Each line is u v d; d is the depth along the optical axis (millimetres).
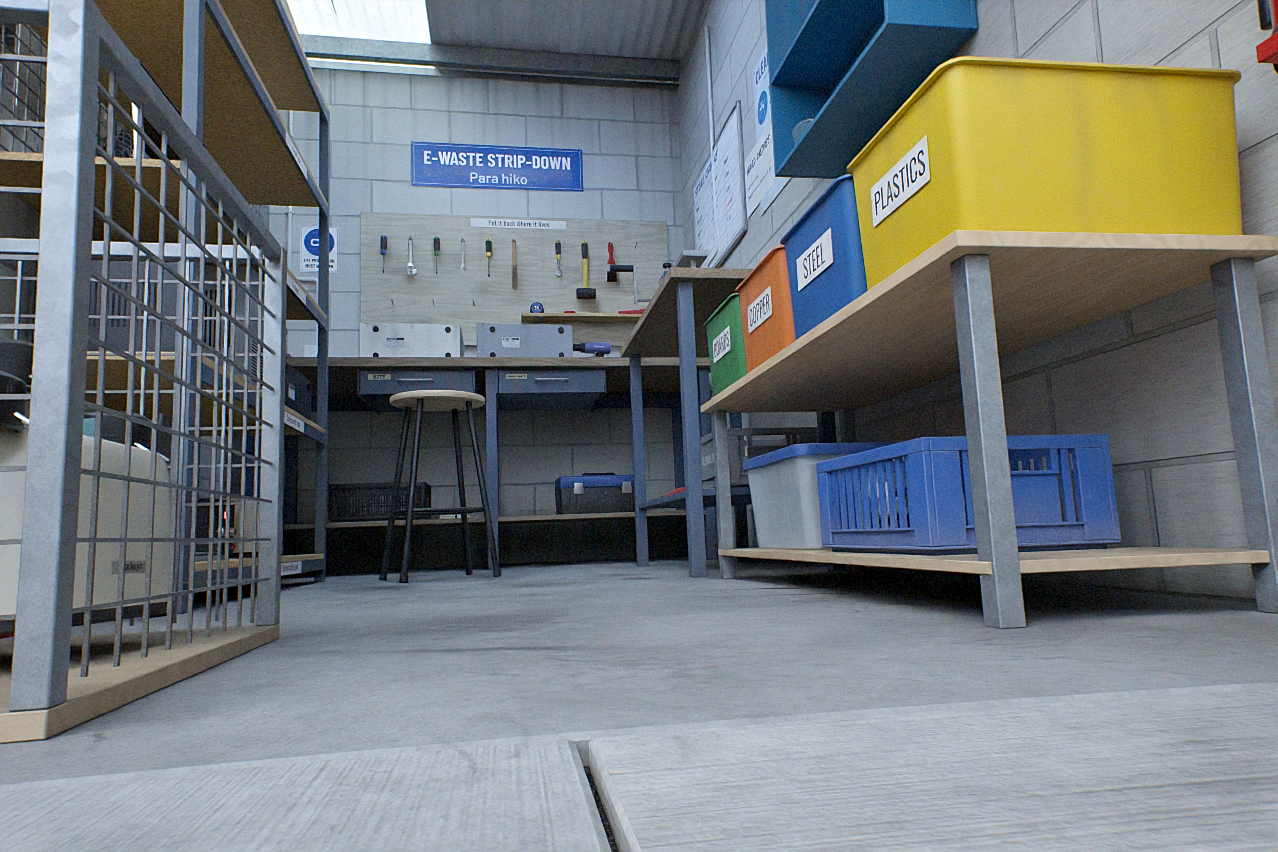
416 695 641
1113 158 1003
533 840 324
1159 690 567
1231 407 1022
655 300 2448
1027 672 642
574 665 756
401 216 4126
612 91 4440
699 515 2176
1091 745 432
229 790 411
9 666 787
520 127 4323
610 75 4396
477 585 2194
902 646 799
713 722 513
